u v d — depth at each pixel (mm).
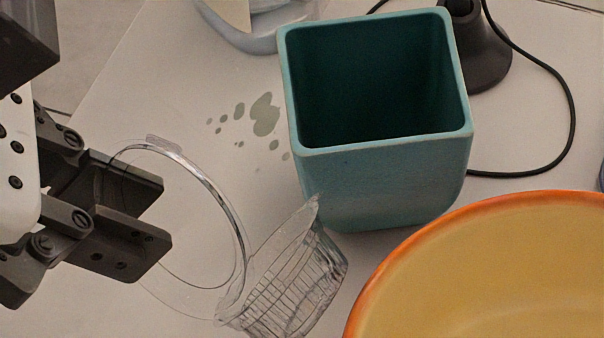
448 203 844
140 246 698
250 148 911
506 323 832
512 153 904
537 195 786
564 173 895
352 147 793
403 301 790
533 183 892
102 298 856
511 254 812
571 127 910
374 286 759
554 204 789
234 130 918
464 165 816
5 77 589
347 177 811
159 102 932
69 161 698
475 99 927
